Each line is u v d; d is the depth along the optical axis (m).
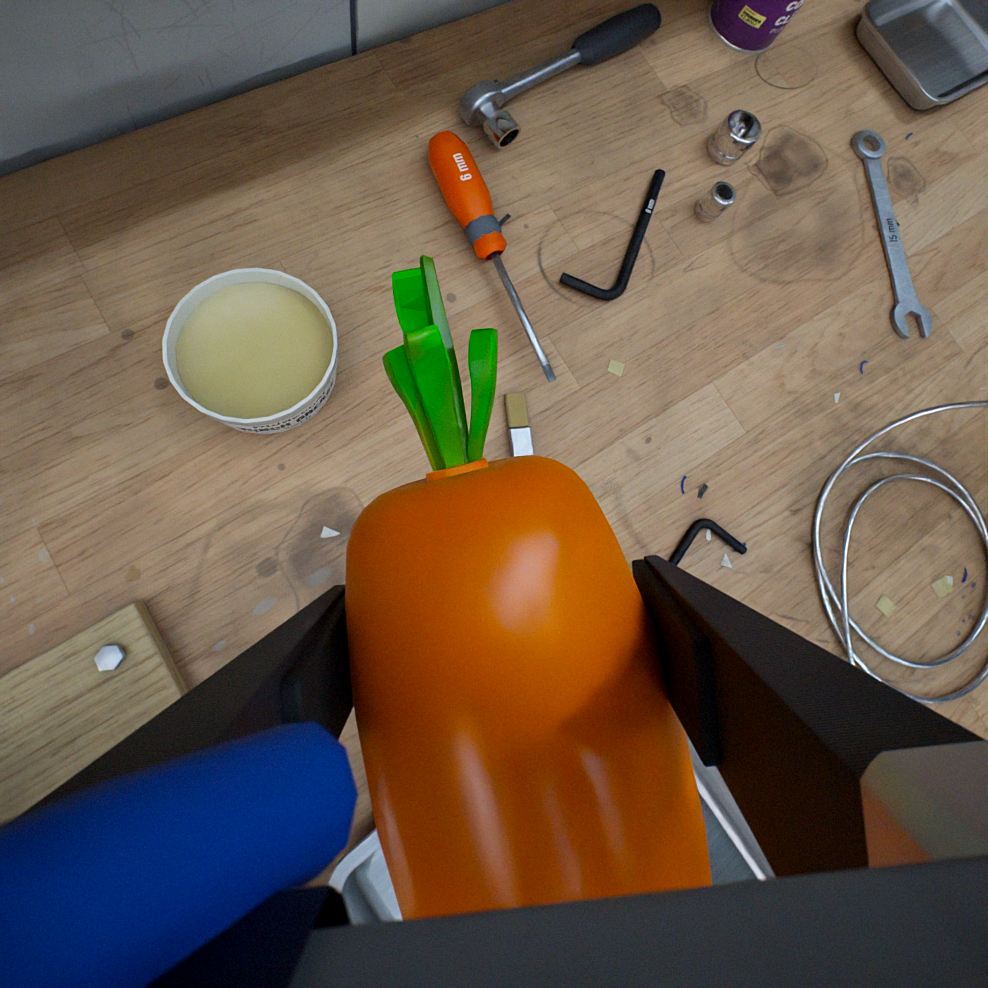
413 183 0.486
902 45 0.632
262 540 0.398
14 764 0.330
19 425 0.389
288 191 0.465
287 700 0.068
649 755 0.075
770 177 0.556
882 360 0.527
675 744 0.080
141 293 0.424
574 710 0.072
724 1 0.566
